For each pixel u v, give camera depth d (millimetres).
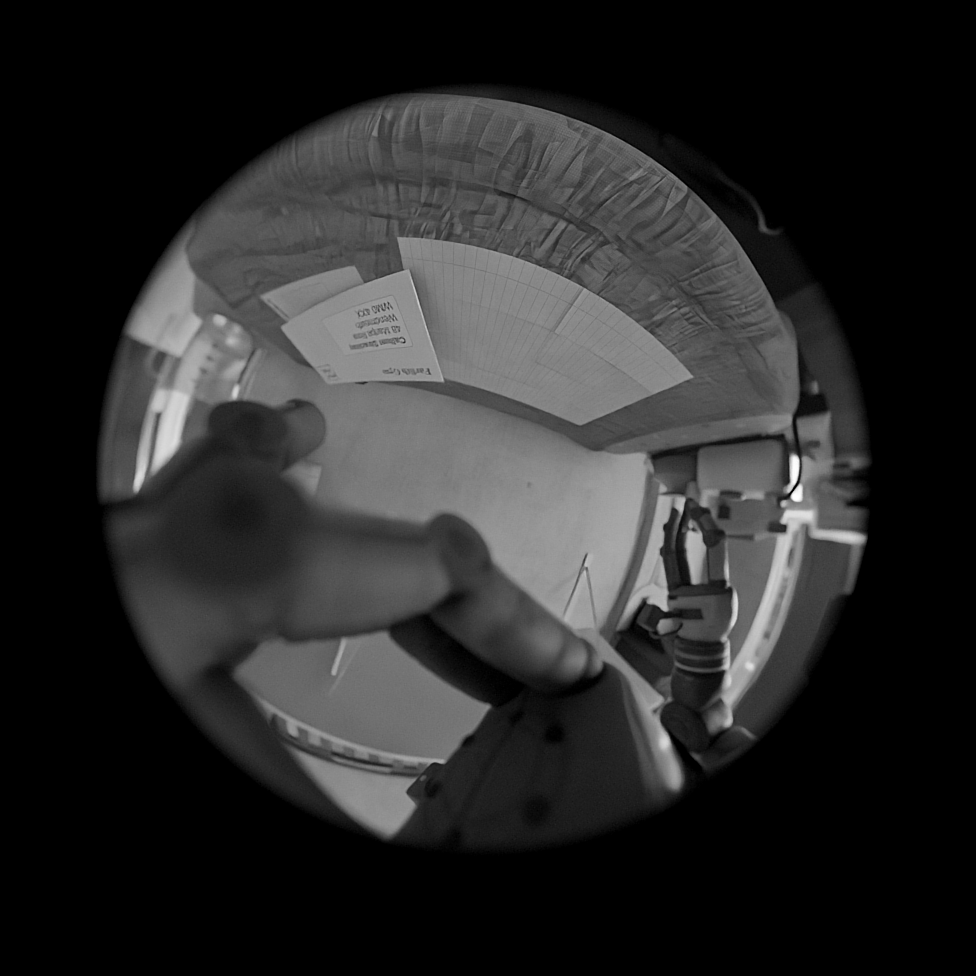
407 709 115
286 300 93
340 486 300
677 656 80
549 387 203
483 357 181
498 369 197
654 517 369
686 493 220
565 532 358
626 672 192
